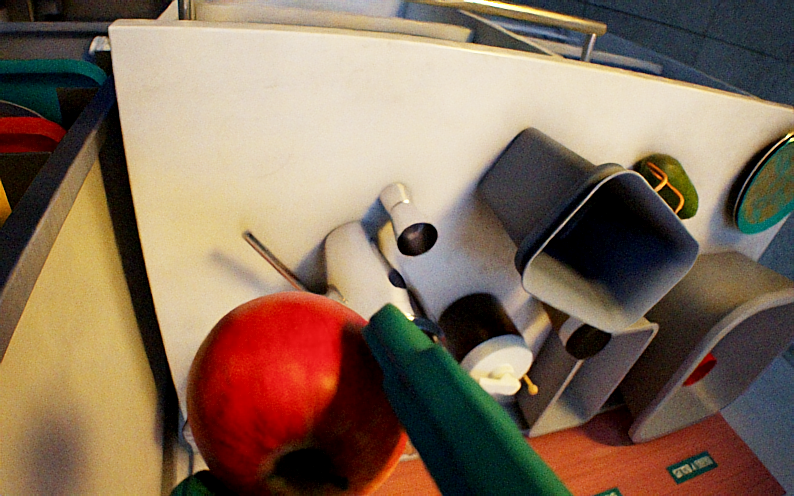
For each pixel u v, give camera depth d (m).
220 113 0.352
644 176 0.505
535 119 0.442
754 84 1.717
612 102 0.455
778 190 0.633
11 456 0.193
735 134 0.542
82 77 0.479
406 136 0.415
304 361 0.111
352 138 0.401
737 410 0.873
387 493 0.643
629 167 0.521
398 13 1.093
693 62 1.558
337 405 0.109
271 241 0.443
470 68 0.390
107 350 0.369
